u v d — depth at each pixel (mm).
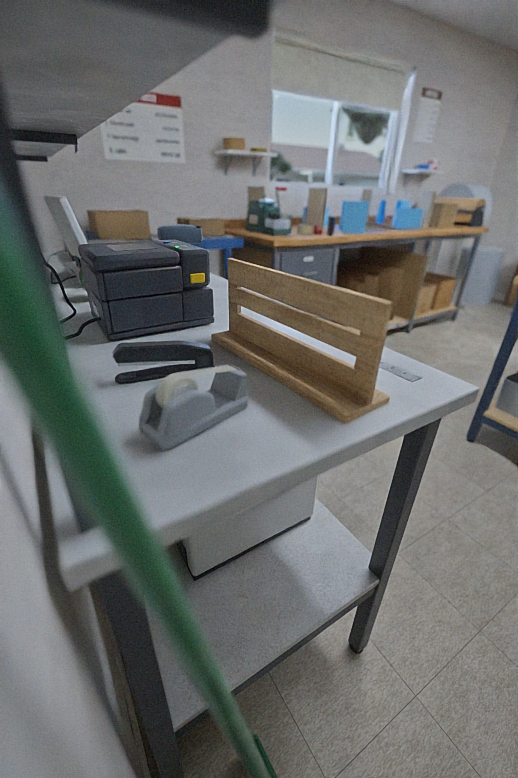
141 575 176
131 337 768
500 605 1142
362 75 2870
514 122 3890
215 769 808
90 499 143
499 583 1206
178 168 2401
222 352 705
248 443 453
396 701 922
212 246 2265
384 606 1133
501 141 4007
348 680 960
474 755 835
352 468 1696
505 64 3551
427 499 1532
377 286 3078
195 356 613
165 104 2209
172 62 372
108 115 652
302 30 2444
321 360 563
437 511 1475
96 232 2019
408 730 872
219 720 310
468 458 1774
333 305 511
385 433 490
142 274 712
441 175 3736
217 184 2579
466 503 1516
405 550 1312
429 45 3011
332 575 844
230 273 712
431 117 3340
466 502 1521
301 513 943
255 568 857
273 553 893
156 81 439
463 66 3290
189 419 443
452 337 3267
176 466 413
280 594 803
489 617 1109
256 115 2520
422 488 1589
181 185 2455
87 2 255
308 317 561
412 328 3466
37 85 466
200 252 757
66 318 853
